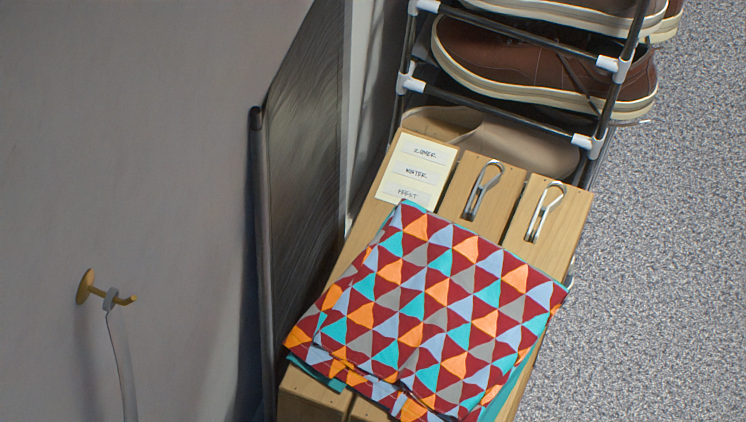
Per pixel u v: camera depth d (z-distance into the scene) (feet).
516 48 7.360
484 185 7.348
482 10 7.633
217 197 5.858
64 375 4.835
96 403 5.296
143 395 5.874
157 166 4.974
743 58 9.806
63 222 4.314
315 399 6.942
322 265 7.948
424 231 7.214
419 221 7.232
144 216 5.038
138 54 4.405
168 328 5.868
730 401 8.813
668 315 9.037
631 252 9.208
